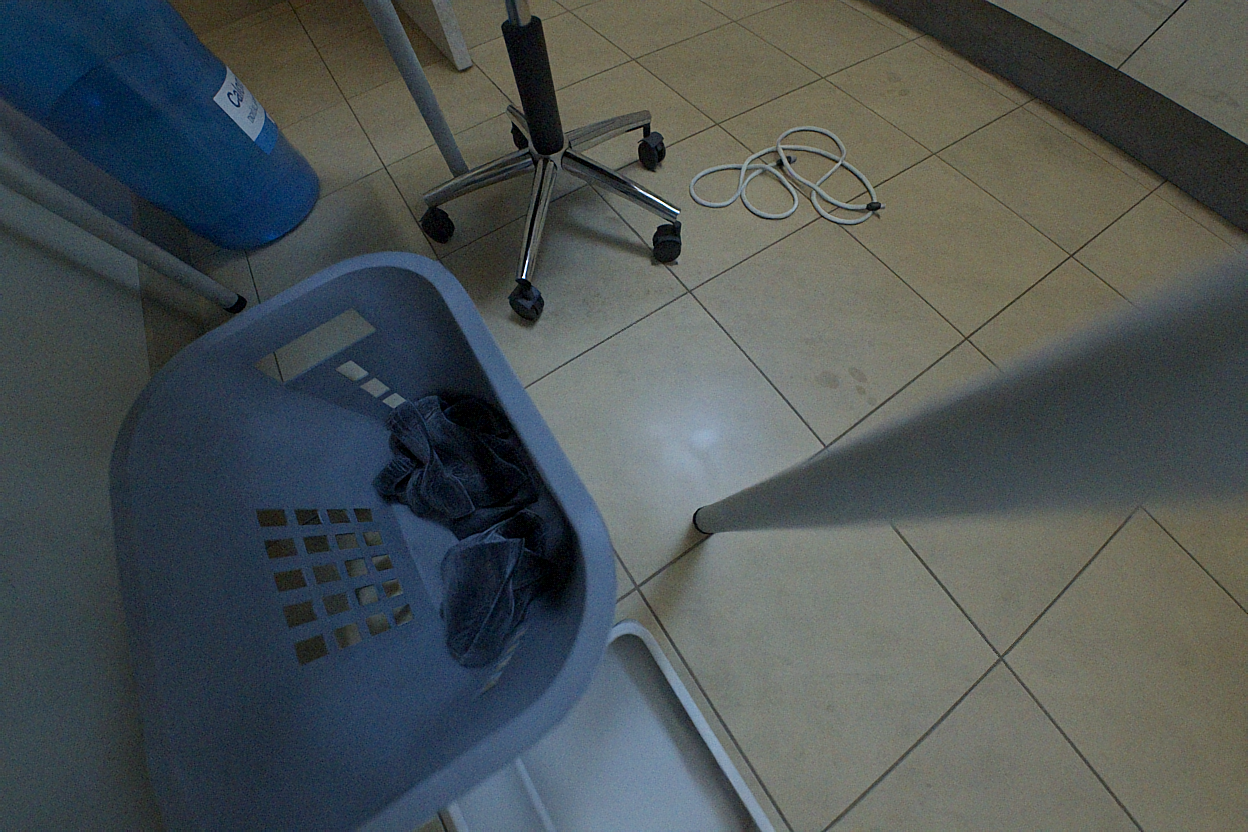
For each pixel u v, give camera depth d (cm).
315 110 76.4
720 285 55.8
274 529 30.4
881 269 56.2
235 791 18.7
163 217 61.3
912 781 34.8
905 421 9.1
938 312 53.4
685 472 46.4
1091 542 41.7
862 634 39.6
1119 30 55.4
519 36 35.7
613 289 56.2
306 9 94.1
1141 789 33.4
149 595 20.8
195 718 19.4
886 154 65.2
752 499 21.3
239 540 27.4
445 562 38.5
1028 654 38.1
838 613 40.4
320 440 37.5
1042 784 34.1
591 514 21.6
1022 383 6.0
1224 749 34.1
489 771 17.5
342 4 93.9
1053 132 67.0
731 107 70.9
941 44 78.0
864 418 48.2
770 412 48.7
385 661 31.7
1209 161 56.9
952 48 77.4
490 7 89.0
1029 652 38.2
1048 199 60.8
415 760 20.6
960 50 76.6
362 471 42.6
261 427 32.3
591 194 63.4
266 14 94.5
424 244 60.9
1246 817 32.1
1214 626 38.0
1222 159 55.7
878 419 47.9
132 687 28.0
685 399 49.7
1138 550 41.1
